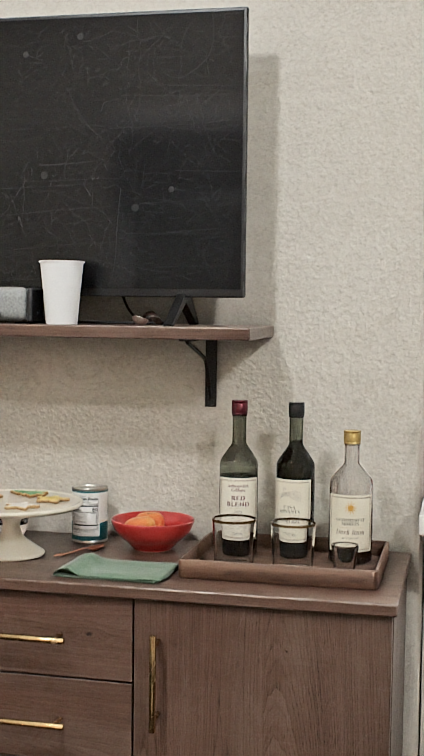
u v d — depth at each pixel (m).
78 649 2.045
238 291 2.224
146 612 2.012
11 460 2.502
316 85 2.304
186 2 2.352
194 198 2.231
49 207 2.298
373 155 2.288
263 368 2.365
